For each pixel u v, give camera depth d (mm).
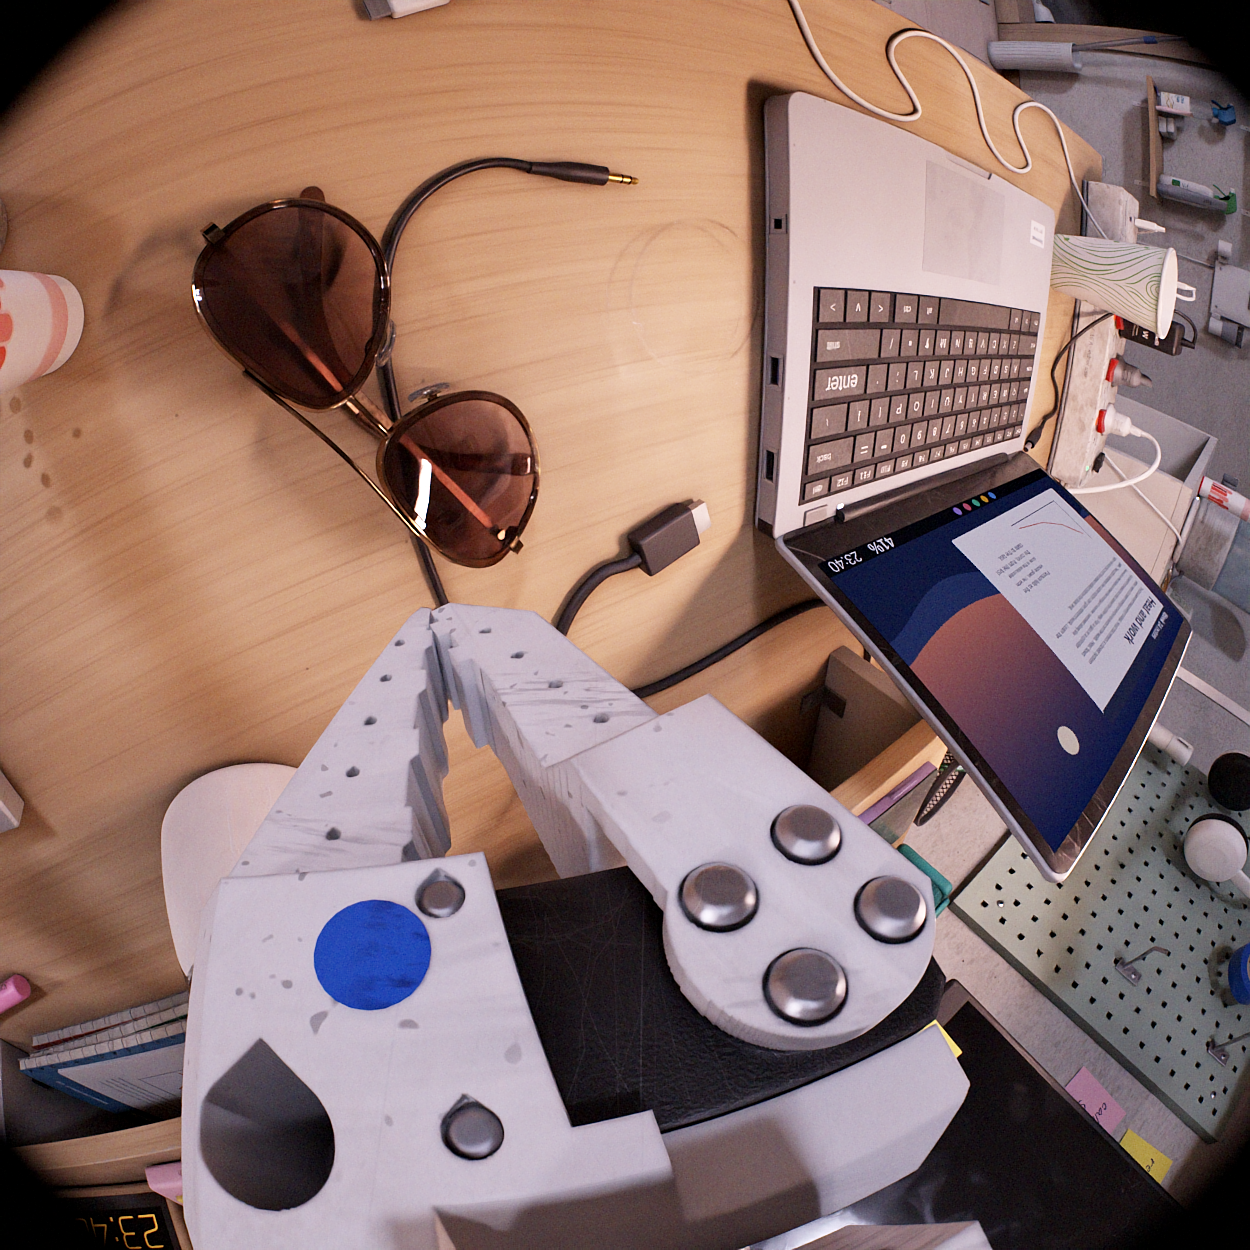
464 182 143
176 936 142
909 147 197
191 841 160
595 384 207
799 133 170
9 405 93
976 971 389
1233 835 321
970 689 238
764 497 276
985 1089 209
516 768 82
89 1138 122
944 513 319
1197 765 487
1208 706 552
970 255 257
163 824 176
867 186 199
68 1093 166
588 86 140
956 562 292
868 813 304
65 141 64
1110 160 919
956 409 317
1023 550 314
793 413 246
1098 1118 242
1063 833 196
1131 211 308
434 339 167
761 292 223
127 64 61
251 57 83
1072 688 249
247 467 153
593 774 52
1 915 140
